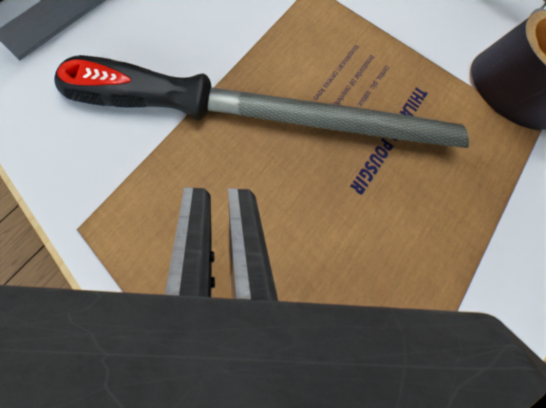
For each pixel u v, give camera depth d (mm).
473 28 273
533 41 209
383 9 287
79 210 223
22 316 61
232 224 103
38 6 258
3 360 54
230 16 292
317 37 273
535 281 192
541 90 207
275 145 233
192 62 272
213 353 54
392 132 216
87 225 215
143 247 207
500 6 282
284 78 257
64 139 247
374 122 219
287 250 203
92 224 215
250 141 236
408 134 214
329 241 204
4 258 840
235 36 282
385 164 223
